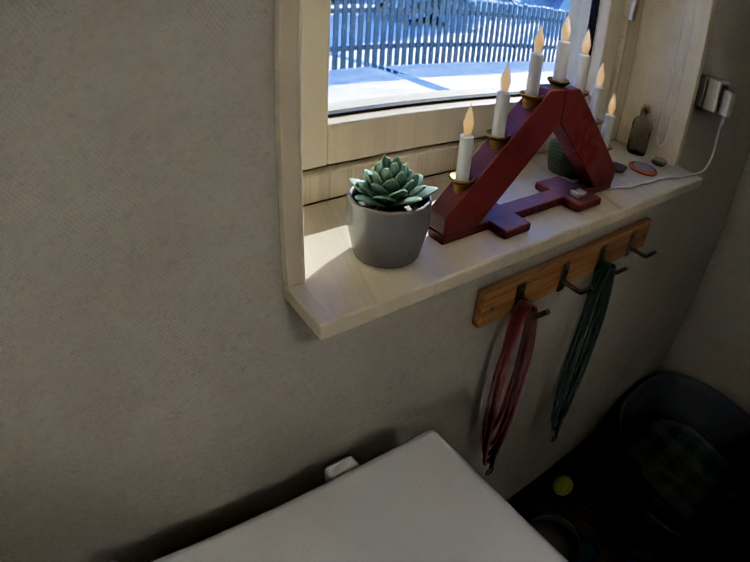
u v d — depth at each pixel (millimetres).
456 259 522
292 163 397
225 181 382
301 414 588
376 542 472
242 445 553
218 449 532
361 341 584
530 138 536
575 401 1222
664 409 1635
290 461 624
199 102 335
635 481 1386
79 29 254
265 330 488
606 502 1414
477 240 557
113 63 281
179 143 342
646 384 1536
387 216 455
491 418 808
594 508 1397
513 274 710
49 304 334
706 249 1356
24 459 376
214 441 522
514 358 855
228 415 515
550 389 1053
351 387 618
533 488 1426
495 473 1136
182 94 324
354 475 538
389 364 641
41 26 236
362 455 722
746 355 1410
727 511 1268
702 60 738
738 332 1420
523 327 753
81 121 287
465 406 837
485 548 470
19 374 341
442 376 737
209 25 307
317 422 615
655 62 815
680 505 1307
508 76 481
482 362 790
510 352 728
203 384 473
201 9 297
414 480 538
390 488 527
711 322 1503
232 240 414
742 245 1336
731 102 772
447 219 523
